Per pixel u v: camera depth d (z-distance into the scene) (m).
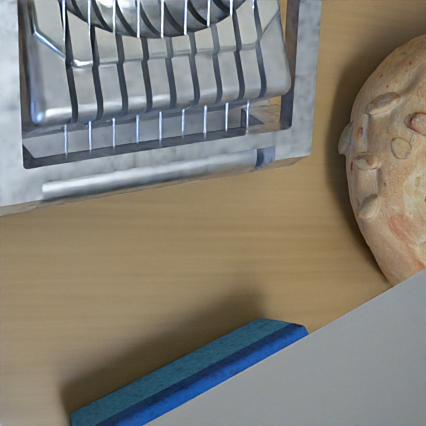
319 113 0.275
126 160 0.217
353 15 0.281
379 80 0.265
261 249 0.265
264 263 0.266
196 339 0.256
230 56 0.217
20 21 0.198
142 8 0.221
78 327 0.242
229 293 0.261
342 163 0.278
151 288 0.251
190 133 0.249
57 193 0.221
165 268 0.253
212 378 0.229
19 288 0.235
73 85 0.202
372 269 0.282
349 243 0.278
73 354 0.241
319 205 0.274
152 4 0.222
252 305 0.264
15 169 0.205
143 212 0.250
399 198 0.254
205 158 0.237
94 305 0.244
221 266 0.260
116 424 0.218
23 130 0.212
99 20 0.215
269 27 0.222
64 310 0.240
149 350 0.250
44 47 0.198
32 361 0.236
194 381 0.228
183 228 0.255
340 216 0.277
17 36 0.192
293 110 0.234
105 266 0.245
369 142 0.261
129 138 0.241
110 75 0.205
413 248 0.259
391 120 0.259
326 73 0.276
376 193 0.258
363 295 0.280
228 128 0.254
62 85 0.200
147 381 0.240
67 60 0.203
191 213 0.256
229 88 0.217
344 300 0.277
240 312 0.262
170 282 0.253
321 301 0.274
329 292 0.275
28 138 0.230
